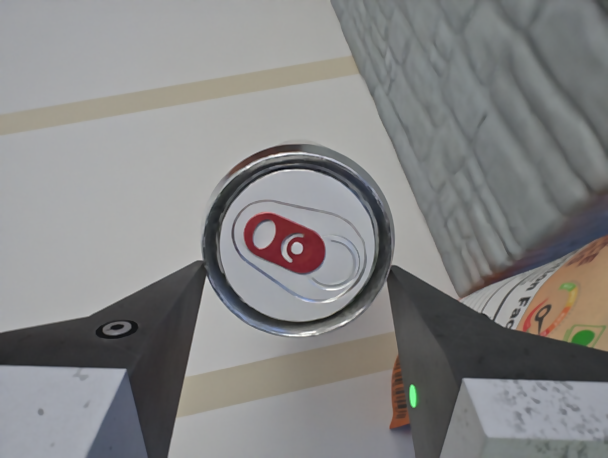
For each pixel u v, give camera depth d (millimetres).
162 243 338
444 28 254
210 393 291
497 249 251
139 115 392
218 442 278
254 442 278
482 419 67
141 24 443
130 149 376
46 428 64
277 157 114
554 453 66
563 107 180
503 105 217
